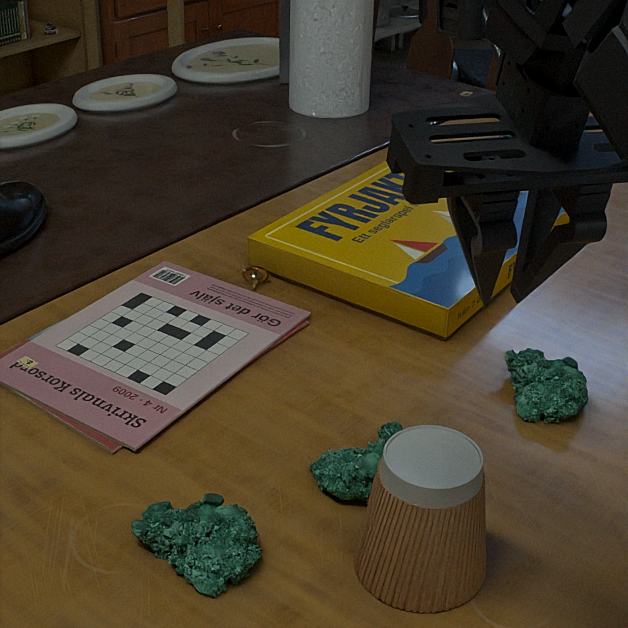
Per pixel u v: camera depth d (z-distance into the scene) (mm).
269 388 933
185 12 3155
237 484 812
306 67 1595
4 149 1486
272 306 1051
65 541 746
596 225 481
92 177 1395
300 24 1565
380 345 1003
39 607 686
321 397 922
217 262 1152
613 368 974
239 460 839
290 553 743
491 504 796
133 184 1374
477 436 875
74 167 1428
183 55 1888
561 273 1149
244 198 1337
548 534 765
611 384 950
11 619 675
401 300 1017
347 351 992
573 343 1014
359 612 693
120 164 1439
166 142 1520
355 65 1593
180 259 1157
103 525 764
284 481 817
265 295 1087
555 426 889
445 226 1151
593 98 362
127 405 890
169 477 817
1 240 1167
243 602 699
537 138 446
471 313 1040
